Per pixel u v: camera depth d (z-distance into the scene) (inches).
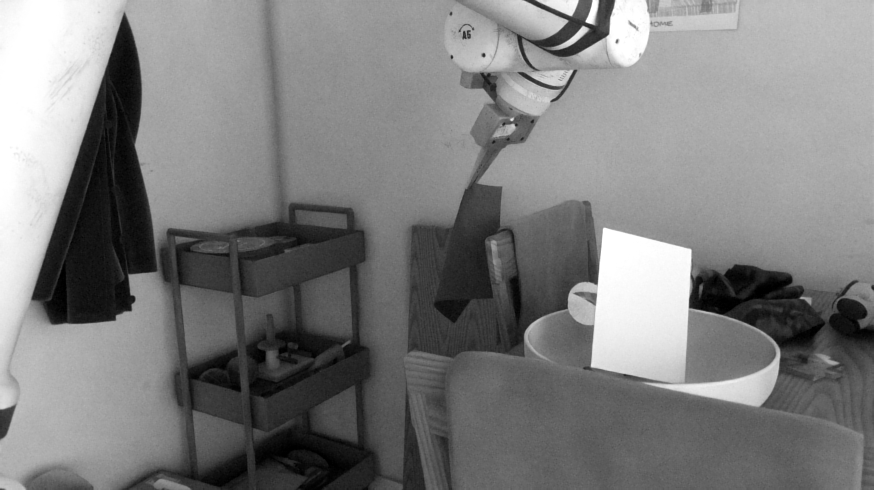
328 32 74.23
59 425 62.33
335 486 74.40
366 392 80.77
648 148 59.71
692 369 38.40
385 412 79.88
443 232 70.39
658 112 58.76
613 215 62.31
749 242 57.03
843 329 43.16
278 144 80.62
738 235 57.35
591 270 56.26
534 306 47.37
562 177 64.06
